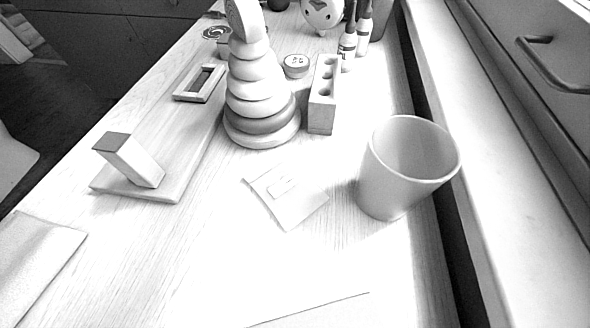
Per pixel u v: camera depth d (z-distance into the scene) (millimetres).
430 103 314
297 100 394
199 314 211
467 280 241
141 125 337
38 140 1363
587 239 185
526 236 187
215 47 473
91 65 1237
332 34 537
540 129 255
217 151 328
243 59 254
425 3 482
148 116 349
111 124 365
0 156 1120
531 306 158
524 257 178
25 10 1034
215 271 232
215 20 595
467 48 368
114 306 216
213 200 281
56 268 228
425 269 230
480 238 190
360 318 201
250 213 270
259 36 230
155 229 260
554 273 171
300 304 214
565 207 202
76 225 265
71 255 239
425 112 396
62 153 1299
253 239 251
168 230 259
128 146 223
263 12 620
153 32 1017
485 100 291
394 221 261
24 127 1433
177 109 357
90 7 971
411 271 229
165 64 470
